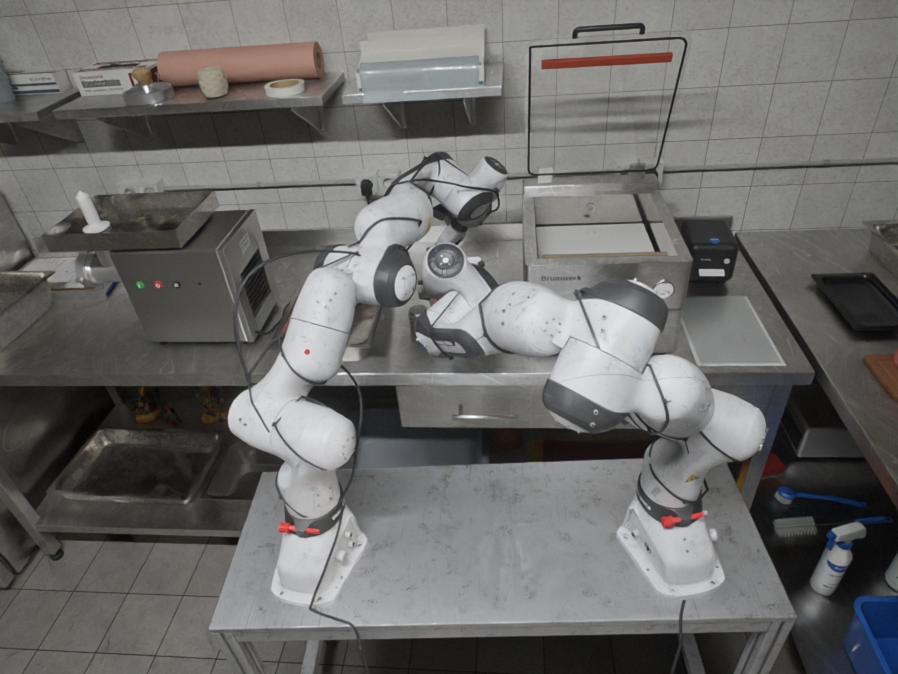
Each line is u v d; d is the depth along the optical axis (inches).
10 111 65.29
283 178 77.64
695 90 67.33
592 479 54.31
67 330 69.42
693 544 44.75
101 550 87.26
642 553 47.62
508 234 78.65
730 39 64.06
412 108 71.05
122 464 89.79
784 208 74.55
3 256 81.41
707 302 64.56
